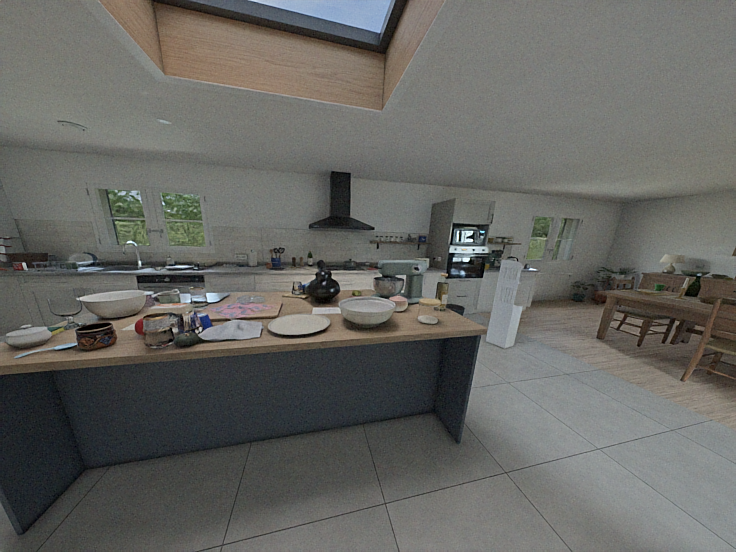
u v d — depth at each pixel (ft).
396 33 4.022
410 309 4.352
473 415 4.810
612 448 4.117
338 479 3.457
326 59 4.430
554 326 10.177
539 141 6.146
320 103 4.647
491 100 4.435
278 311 3.849
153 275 7.858
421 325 3.544
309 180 9.939
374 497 3.229
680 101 4.305
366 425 4.474
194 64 4.015
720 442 4.309
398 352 4.257
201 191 9.146
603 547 2.762
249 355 3.614
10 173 7.774
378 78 4.714
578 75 3.719
